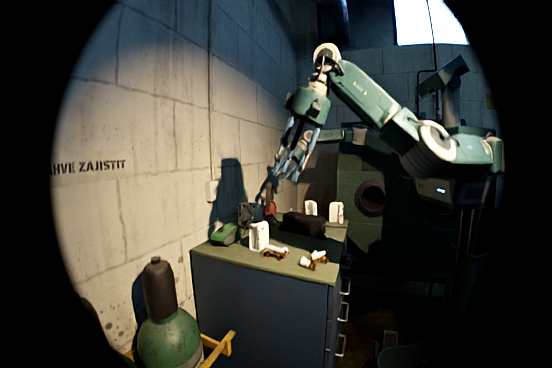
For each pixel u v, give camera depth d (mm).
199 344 573
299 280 625
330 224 1077
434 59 1570
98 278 489
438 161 378
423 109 1706
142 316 612
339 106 2001
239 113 1152
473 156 409
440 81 639
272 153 1597
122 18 517
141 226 627
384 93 427
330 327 599
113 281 531
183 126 785
